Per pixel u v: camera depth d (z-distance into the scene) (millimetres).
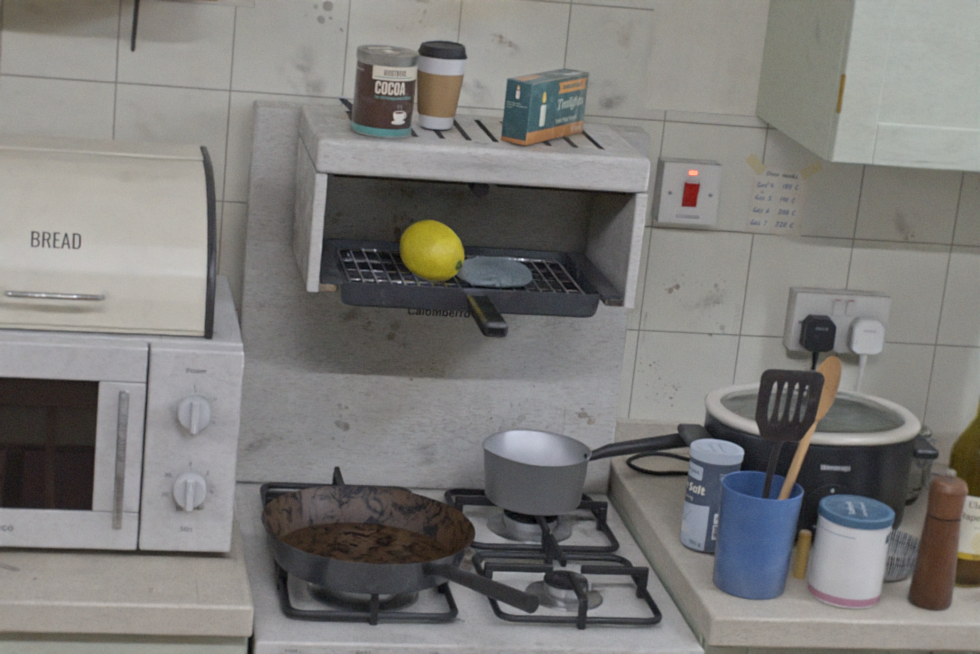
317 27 2954
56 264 2548
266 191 2921
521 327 3041
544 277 2888
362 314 2994
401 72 2686
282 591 2636
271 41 2949
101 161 2655
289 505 2749
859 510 2698
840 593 2688
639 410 3199
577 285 2866
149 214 2596
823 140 2817
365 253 2941
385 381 3028
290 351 2991
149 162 2675
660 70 3065
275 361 2991
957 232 3209
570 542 2940
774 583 2693
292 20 2946
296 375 3002
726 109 3099
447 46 2785
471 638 2597
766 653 2679
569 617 2648
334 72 2976
